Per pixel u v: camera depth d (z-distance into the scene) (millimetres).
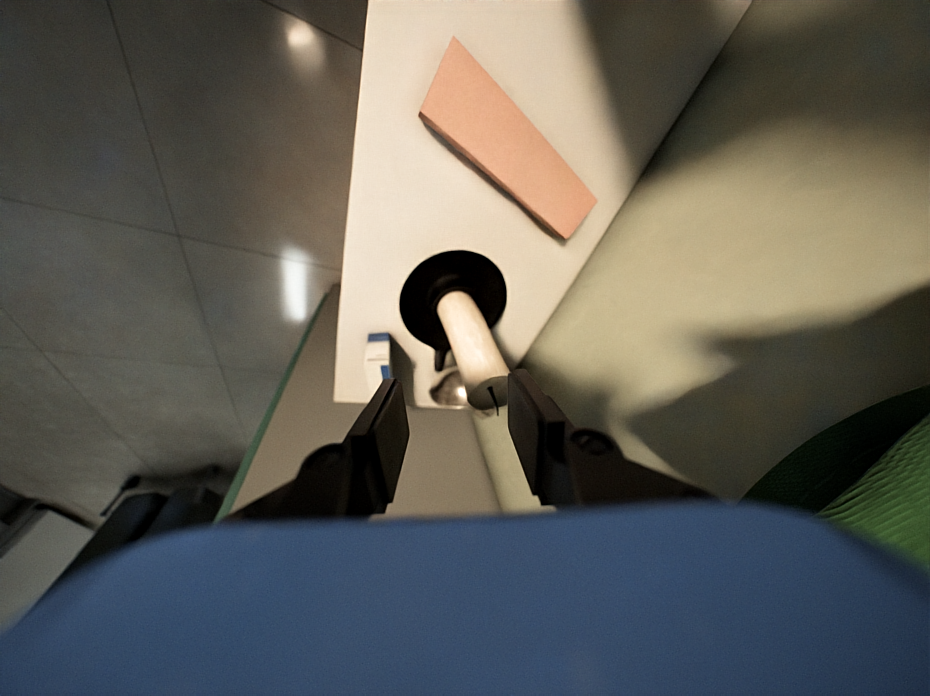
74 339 817
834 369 133
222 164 611
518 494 387
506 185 224
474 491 434
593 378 293
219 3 452
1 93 462
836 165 140
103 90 490
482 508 413
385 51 170
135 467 1350
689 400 199
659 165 247
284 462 369
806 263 148
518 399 83
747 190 179
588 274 321
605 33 183
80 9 422
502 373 166
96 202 603
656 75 206
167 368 970
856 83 136
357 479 59
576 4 170
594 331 301
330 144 632
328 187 694
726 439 173
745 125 184
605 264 298
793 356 149
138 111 520
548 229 285
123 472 1360
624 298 268
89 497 1462
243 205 678
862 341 126
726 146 195
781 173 163
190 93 521
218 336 926
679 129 231
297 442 400
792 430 145
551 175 225
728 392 176
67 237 636
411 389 426
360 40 522
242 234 724
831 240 140
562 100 207
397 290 300
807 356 143
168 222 665
